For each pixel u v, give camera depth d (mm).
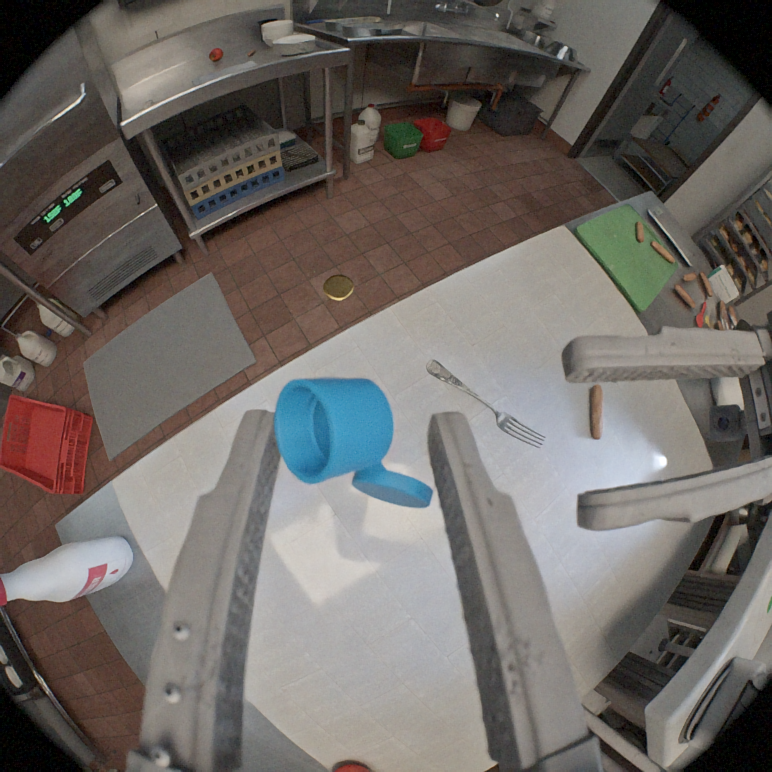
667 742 96
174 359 1277
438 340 436
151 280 1375
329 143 1249
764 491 53
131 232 983
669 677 258
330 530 356
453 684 310
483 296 465
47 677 621
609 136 1961
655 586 367
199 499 66
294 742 258
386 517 367
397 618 334
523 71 1260
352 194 1645
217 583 50
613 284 520
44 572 164
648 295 520
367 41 811
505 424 412
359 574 345
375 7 924
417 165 1785
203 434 368
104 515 319
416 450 393
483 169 1861
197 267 1419
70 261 840
